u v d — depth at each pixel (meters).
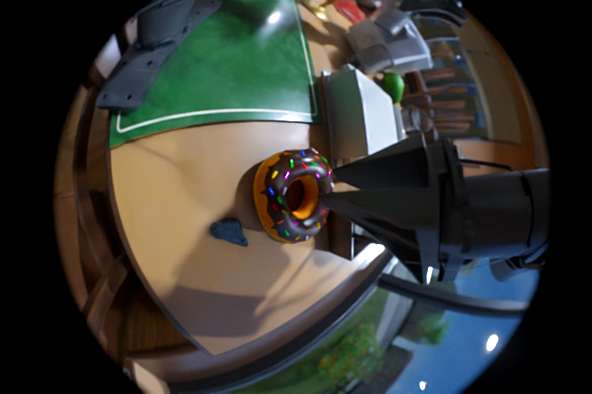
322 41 0.194
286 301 0.197
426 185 0.092
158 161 0.095
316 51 0.188
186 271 0.115
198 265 0.124
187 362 0.169
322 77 0.199
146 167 0.087
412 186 0.099
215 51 0.099
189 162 0.114
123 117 0.057
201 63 0.094
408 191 0.064
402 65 0.252
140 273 0.082
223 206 0.139
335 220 0.215
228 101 0.124
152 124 0.081
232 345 0.142
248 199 0.155
